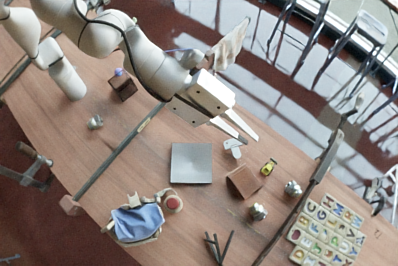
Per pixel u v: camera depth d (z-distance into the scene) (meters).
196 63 0.434
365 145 1.983
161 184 0.859
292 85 2.229
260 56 2.357
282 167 0.871
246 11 2.610
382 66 2.164
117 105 0.979
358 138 2.012
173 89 0.448
